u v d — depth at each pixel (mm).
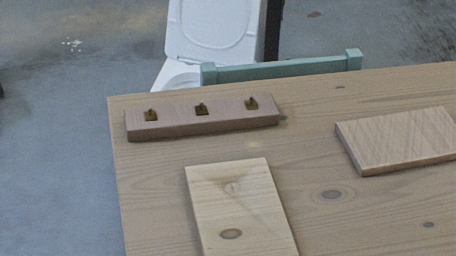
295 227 1276
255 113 1462
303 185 1355
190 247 1237
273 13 2476
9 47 3165
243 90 1567
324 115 1509
